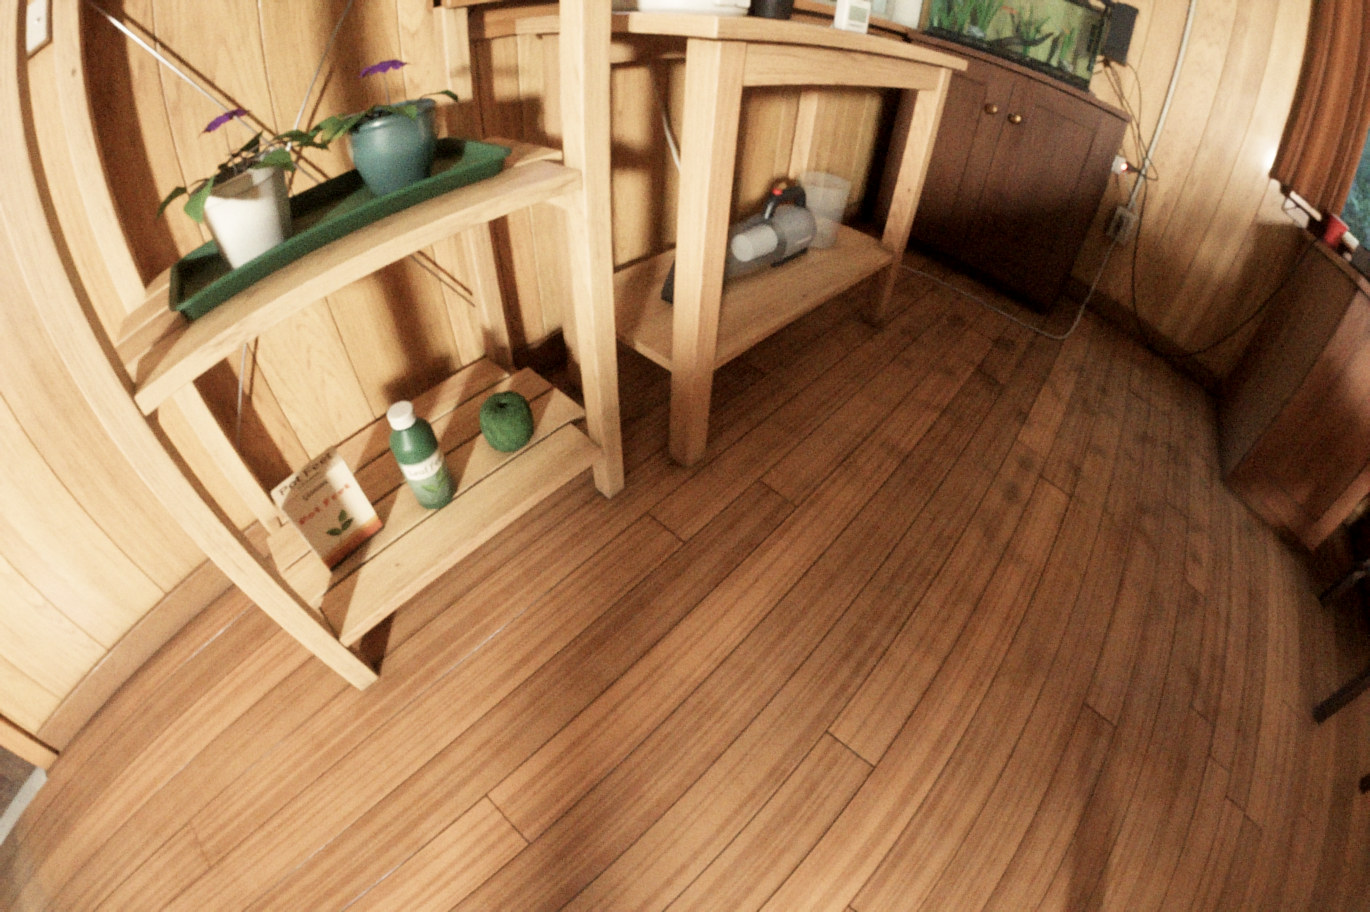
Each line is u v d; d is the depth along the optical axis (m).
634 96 0.799
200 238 0.407
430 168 0.429
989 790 0.585
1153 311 1.370
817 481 0.915
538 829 0.535
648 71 0.780
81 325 0.168
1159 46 0.810
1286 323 0.846
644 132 0.873
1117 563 0.839
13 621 0.276
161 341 0.274
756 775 0.602
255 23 0.287
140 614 0.525
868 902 0.495
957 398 1.104
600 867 0.514
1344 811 0.389
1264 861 0.407
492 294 0.791
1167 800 0.538
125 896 0.271
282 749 0.532
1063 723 0.643
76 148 0.169
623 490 0.874
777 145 1.177
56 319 0.146
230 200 0.276
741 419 1.000
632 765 0.600
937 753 0.623
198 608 0.624
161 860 0.351
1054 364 1.254
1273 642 0.710
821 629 0.739
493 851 0.509
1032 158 1.134
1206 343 1.264
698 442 0.884
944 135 1.271
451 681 0.643
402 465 0.603
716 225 0.593
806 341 1.183
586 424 0.824
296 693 0.589
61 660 0.376
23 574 0.294
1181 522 0.922
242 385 0.550
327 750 0.548
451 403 0.810
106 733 0.435
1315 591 0.798
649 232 1.057
